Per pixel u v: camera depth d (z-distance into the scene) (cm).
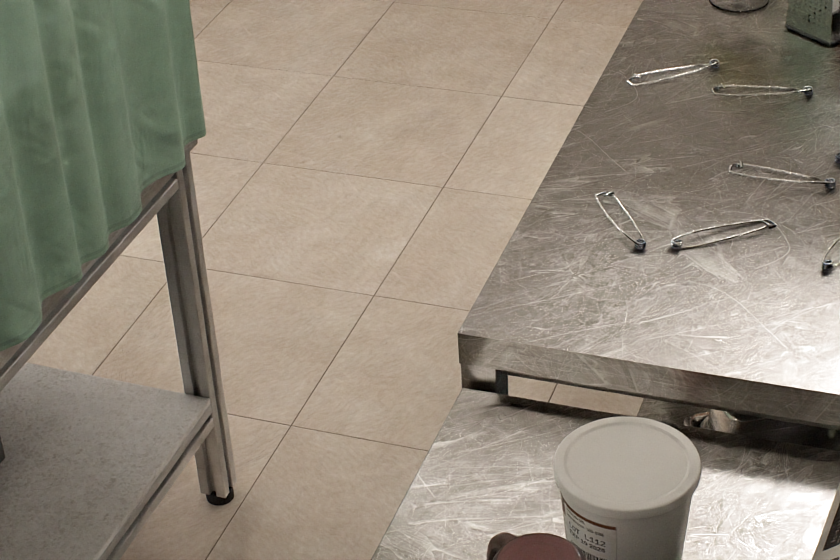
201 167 398.3
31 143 221.7
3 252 217.5
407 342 340.0
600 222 204.6
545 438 183.3
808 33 240.2
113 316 351.9
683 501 157.8
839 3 235.9
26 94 218.3
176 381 333.4
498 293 193.9
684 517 160.9
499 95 419.0
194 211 274.1
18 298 222.0
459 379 329.7
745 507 173.0
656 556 161.0
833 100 225.7
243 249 369.7
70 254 232.9
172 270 277.6
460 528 172.6
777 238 200.1
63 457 279.2
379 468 309.9
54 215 228.6
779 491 174.6
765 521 171.2
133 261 368.0
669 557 162.3
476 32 446.9
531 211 207.3
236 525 299.4
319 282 358.3
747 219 203.7
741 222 202.5
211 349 288.2
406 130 407.4
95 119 235.8
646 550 160.0
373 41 445.5
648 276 195.2
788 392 178.3
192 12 465.0
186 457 284.8
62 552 260.9
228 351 340.5
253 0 469.1
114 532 264.7
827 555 160.9
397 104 417.8
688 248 199.3
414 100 419.0
